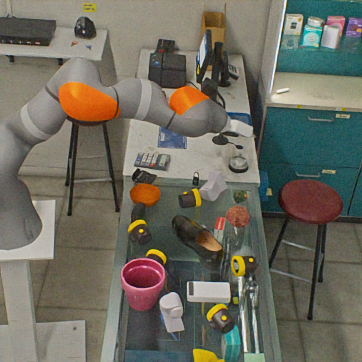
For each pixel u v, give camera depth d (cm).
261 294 216.5
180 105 212.0
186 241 229.7
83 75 197.1
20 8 348.5
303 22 349.0
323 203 303.7
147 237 228.1
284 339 320.0
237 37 356.2
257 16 348.7
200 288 212.1
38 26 340.4
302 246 341.5
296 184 314.9
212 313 199.9
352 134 350.4
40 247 237.5
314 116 344.0
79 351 305.3
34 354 283.4
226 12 347.6
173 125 209.1
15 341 276.6
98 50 332.9
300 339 320.7
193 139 288.9
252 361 192.5
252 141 290.5
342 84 359.4
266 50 349.0
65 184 407.6
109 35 357.0
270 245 375.2
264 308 211.6
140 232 228.0
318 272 359.6
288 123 347.0
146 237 227.8
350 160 360.8
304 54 360.3
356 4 342.4
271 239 379.5
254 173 270.8
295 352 314.0
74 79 196.0
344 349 317.3
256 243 236.9
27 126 207.2
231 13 347.9
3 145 214.8
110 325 202.0
